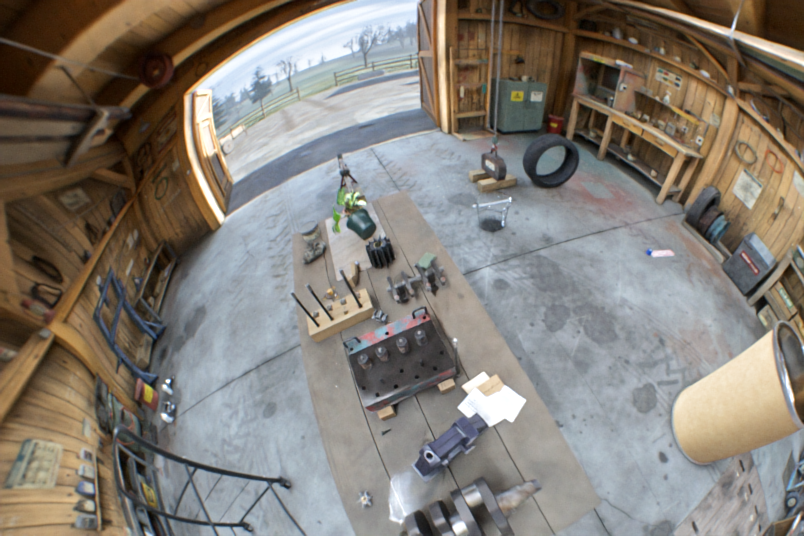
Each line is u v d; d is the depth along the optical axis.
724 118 1.214
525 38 2.138
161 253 1.912
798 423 0.550
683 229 2.458
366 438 0.660
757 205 1.648
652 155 2.724
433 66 2.482
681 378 1.611
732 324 1.857
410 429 0.676
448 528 0.461
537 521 0.577
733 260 2.002
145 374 1.260
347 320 0.781
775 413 0.690
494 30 1.921
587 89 2.613
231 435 1.350
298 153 3.432
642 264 2.100
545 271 1.995
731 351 1.724
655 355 1.690
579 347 1.704
